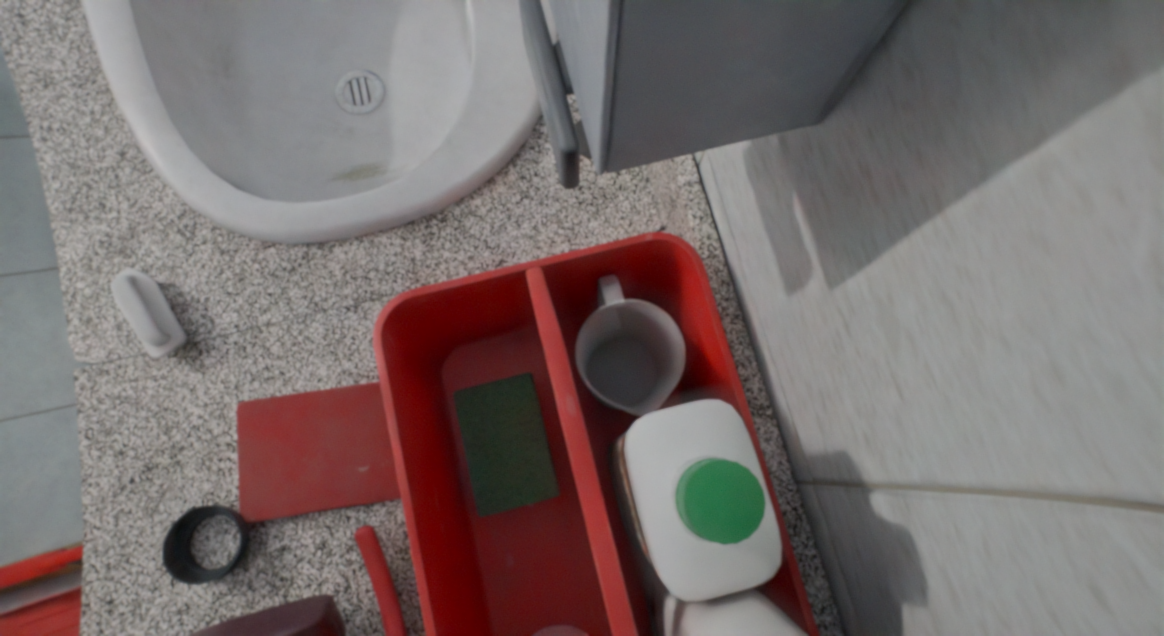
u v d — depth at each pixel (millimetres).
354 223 560
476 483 492
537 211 581
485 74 591
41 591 1281
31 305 1396
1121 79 163
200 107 653
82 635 505
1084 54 170
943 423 262
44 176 581
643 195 586
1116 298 175
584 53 229
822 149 304
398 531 521
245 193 568
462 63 740
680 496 275
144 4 623
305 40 762
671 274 492
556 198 584
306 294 562
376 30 767
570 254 449
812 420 398
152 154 570
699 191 490
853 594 402
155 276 564
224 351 551
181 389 543
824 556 436
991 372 226
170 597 509
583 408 541
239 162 678
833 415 365
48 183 580
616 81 209
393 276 567
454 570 460
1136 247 168
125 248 569
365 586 512
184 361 548
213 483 528
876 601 370
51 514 1309
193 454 532
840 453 369
